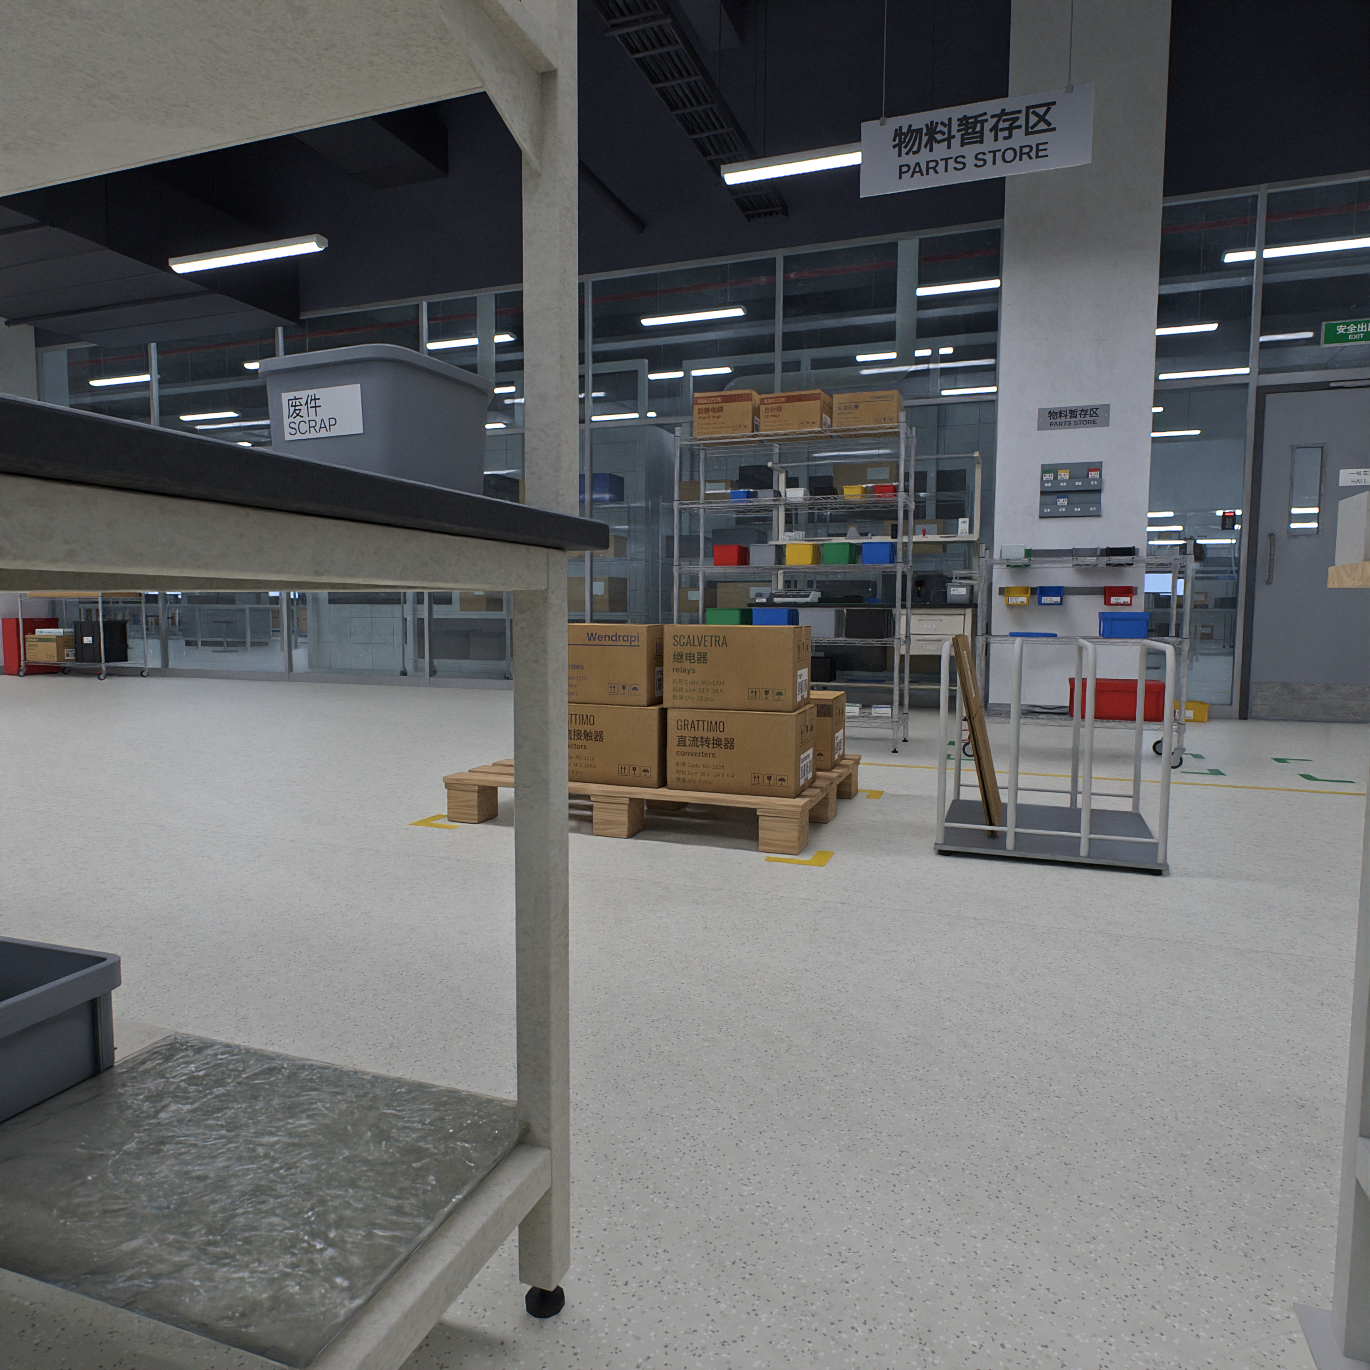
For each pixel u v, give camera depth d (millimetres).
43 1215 775
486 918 2110
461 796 3045
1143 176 5645
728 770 2785
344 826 2996
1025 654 6082
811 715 2906
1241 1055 1475
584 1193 1117
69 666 9782
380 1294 704
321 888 2330
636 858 2628
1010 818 2600
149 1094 969
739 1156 1195
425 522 633
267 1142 883
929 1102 1329
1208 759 4466
